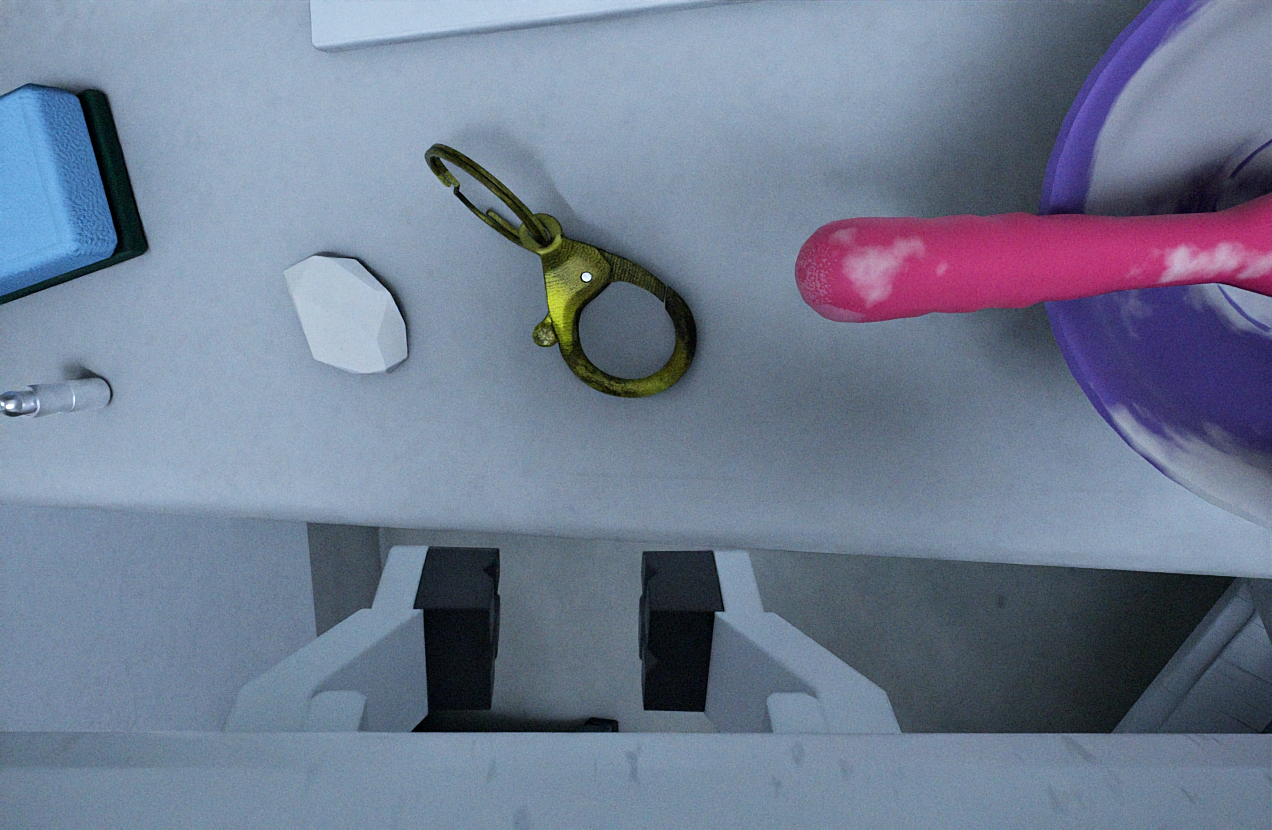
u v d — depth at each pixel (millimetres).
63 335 377
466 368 313
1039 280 163
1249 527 238
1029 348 251
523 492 310
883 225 155
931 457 263
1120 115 196
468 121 303
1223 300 228
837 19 259
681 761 98
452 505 322
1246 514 176
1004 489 257
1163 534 245
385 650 127
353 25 304
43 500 399
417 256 315
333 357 321
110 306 366
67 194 332
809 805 94
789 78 265
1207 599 1050
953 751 101
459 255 309
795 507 279
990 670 1142
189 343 354
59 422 383
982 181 251
